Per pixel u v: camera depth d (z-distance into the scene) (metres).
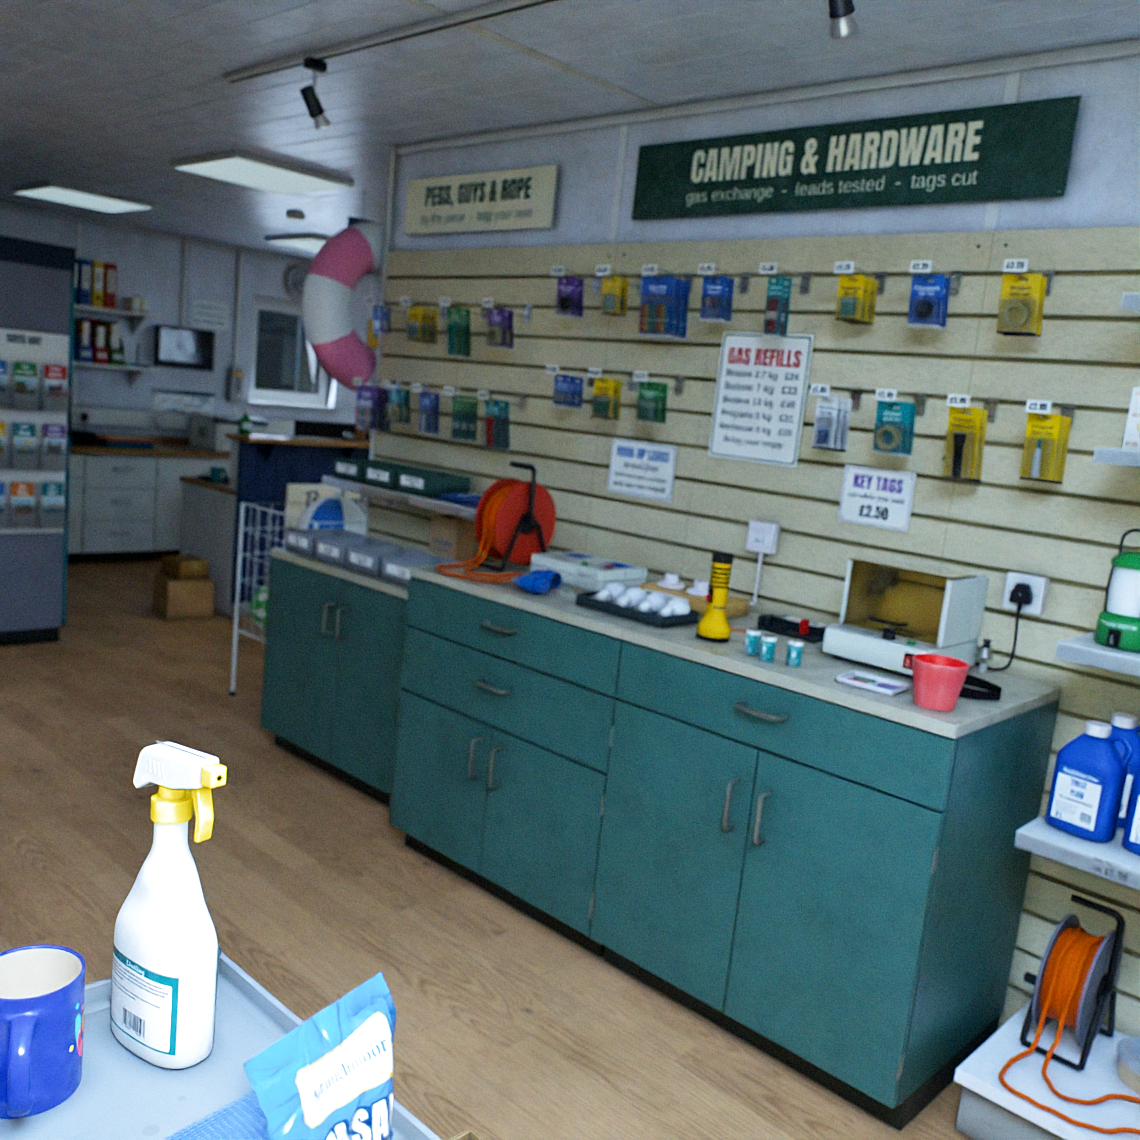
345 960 2.649
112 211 6.556
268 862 3.133
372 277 8.998
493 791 2.953
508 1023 2.455
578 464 3.489
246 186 5.358
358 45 2.850
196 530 6.375
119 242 7.446
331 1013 0.700
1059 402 2.440
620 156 3.328
